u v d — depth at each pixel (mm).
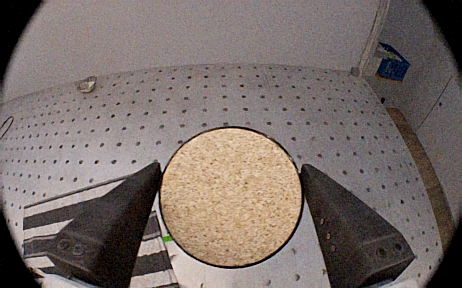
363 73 673
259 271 311
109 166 424
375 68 846
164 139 475
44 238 291
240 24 563
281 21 555
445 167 1235
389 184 412
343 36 583
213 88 590
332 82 645
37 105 562
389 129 527
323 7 506
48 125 497
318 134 499
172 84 601
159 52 615
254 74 640
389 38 1234
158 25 538
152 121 508
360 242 54
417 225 339
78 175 402
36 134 473
